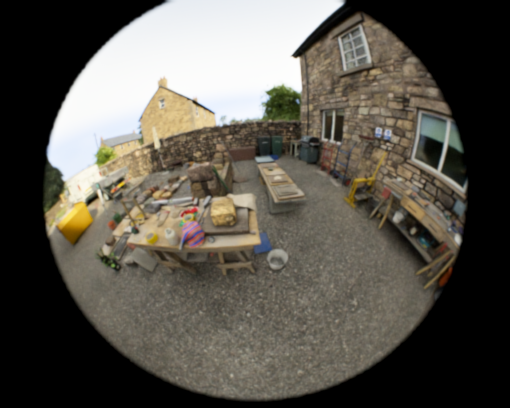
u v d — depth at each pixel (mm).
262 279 1055
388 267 729
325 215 1830
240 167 4247
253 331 569
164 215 911
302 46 2120
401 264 643
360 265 937
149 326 369
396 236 1043
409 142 832
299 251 1317
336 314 566
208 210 929
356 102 1758
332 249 1252
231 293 917
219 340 466
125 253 1092
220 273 1121
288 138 5351
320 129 3677
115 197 2521
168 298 744
